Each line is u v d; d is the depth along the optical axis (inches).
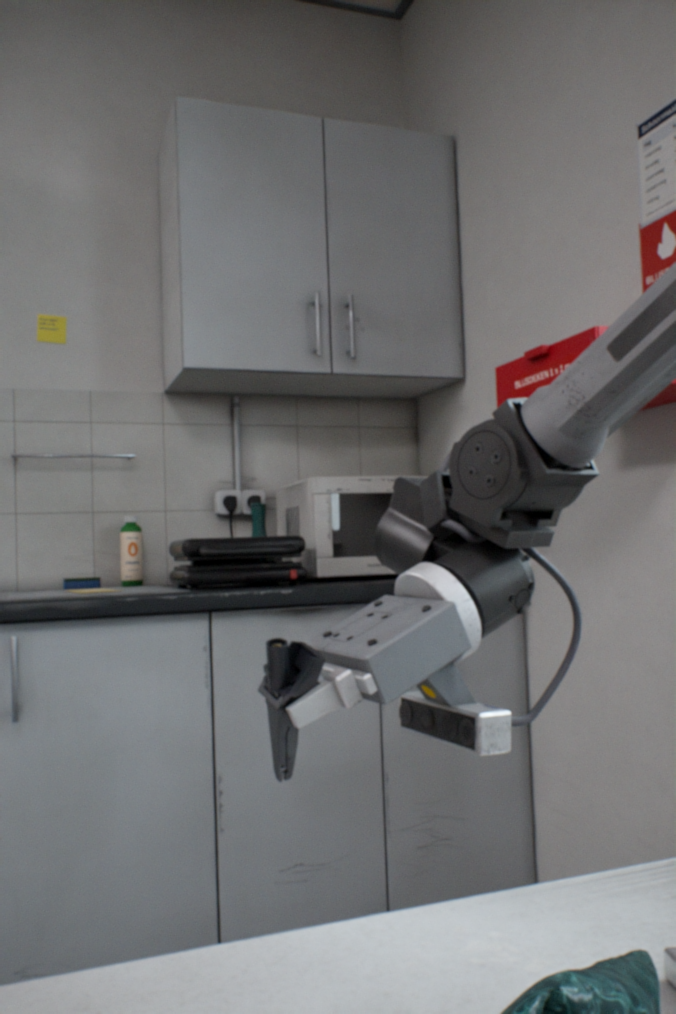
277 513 98.09
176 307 87.99
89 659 70.86
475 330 93.34
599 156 72.83
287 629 76.63
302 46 105.40
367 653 19.26
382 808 78.68
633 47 68.56
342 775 77.58
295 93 104.74
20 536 91.11
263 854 74.77
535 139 81.82
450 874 80.56
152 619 72.74
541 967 19.04
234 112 88.01
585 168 74.66
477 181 92.34
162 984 18.89
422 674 19.80
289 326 88.69
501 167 87.69
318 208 90.51
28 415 92.06
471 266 93.91
